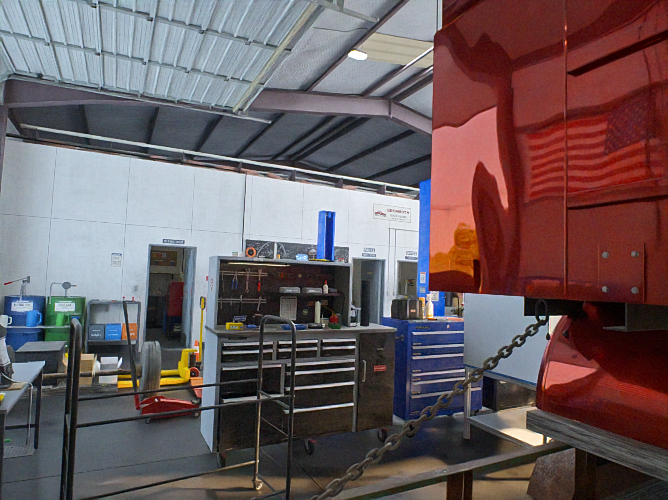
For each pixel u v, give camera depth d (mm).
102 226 7828
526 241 1396
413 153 12969
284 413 3487
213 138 11826
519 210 1428
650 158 1075
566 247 1266
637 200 1086
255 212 9215
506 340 3718
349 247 10281
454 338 4412
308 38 6773
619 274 1122
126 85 6715
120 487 2951
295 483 3127
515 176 1451
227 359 3312
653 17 1084
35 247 7326
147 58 5781
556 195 1308
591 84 1226
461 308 11659
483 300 3990
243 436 3258
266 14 4804
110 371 4833
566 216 1271
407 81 9081
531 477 2131
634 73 1120
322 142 13422
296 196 9680
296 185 9690
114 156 7962
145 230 8171
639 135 1102
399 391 4196
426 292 5152
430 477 1502
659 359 1705
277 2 4640
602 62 1200
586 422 1865
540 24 1393
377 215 10692
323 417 3679
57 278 7464
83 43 5427
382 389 3955
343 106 9302
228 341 3322
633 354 1796
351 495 1356
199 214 8659
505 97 1509
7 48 5549
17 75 6210
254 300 3918
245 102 7433
